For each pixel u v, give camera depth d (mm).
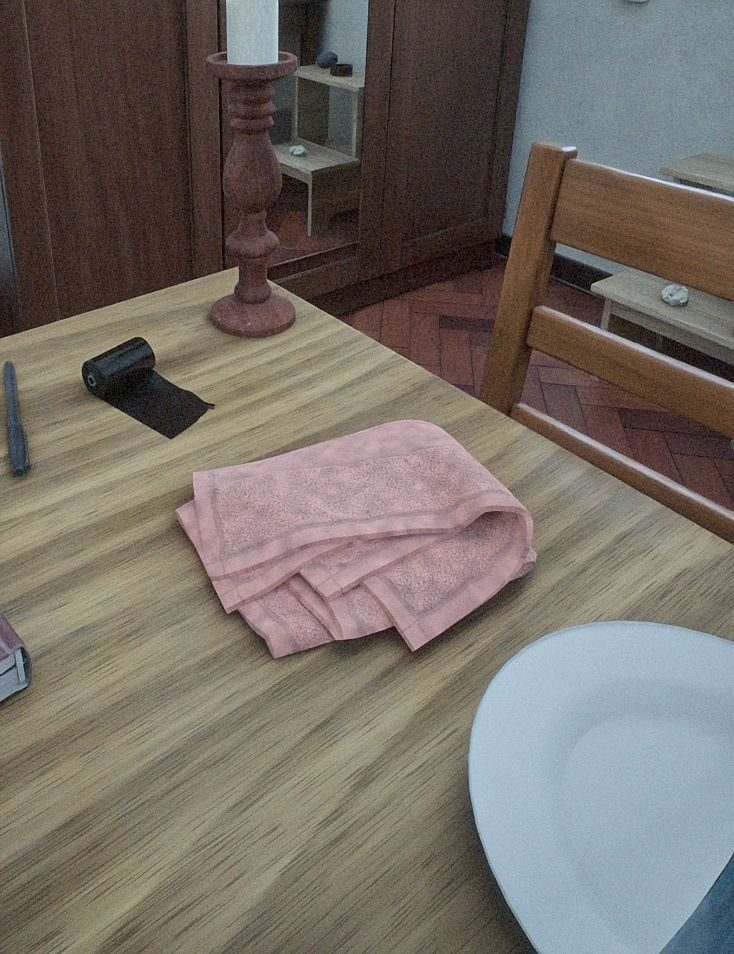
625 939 288
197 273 1927
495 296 2398
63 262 1736
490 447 557
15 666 390
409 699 384
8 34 1510
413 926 300
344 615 409
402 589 421
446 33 2122
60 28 1568
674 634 394
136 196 1780
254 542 451
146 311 749
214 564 447
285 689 390
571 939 281
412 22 2035
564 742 355
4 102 1547
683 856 315
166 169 1799
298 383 634
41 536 487
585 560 462
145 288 1872
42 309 1736
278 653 403
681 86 2049
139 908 307
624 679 376
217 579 441
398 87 2081
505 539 443
